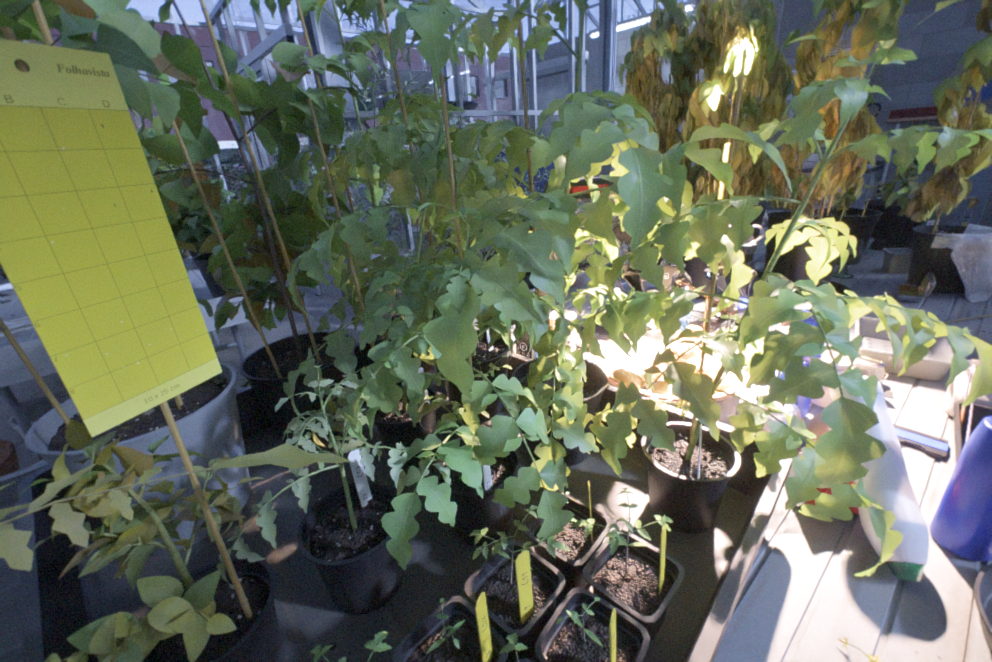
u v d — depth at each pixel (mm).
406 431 738
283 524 683
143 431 602
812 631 491
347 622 532
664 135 1487
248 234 753
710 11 1278
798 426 491
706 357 1036
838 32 1318
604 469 749
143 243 323
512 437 457
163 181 2914
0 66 249
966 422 776
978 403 776
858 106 370
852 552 578
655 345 1106
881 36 1085
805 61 1408
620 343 562
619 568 502
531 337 603
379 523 546
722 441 630
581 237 804
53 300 280
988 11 1247
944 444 741
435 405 647
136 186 316
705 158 502
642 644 414
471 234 548
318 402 788
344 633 520
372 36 903
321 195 879
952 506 556
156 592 391
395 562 543
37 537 570
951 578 537
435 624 455
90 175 291
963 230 1435
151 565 628
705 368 948
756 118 1629
